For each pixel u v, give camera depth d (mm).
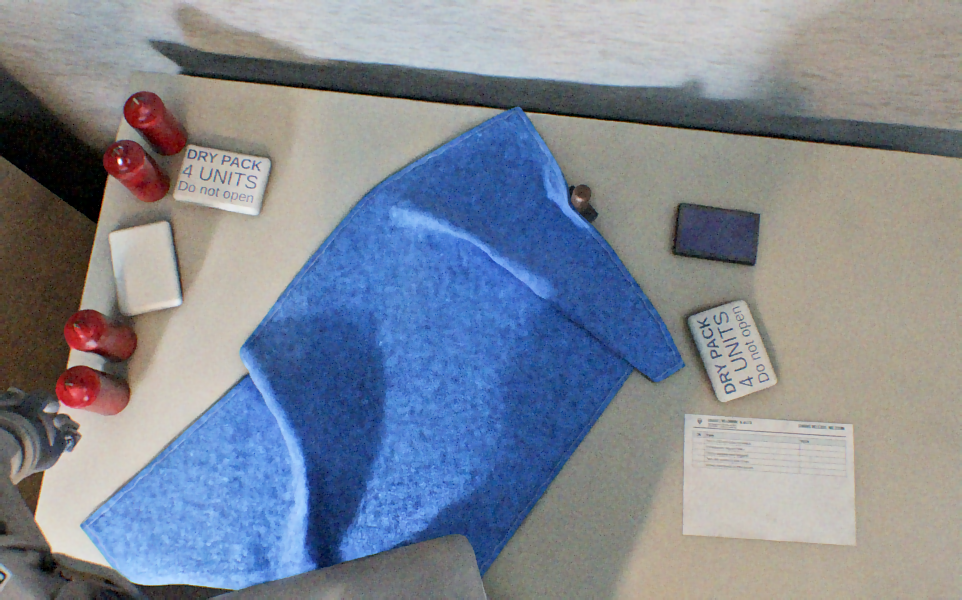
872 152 1102
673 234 1081
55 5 1094
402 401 1037
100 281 1074
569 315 1042
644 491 1017
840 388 1041
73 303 1439
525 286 1065
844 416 1034
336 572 807
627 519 1011
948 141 1173
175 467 1023
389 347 1050
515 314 1057
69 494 1021
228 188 1079
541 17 990
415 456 1023
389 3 999
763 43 989
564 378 1041
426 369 1044
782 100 1115
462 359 1047
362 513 1010
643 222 1085
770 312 1060
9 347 1266
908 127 1147
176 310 1066
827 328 1056
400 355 1048
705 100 1139
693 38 996
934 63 988
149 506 1014
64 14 1114
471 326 1055
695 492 1016
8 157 1704
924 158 1100
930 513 1010
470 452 1024
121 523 1010
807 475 1019
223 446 1027
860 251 1075
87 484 1023
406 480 1018
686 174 1097
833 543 1003
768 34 970
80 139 1558
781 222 1084
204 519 1010
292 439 998
